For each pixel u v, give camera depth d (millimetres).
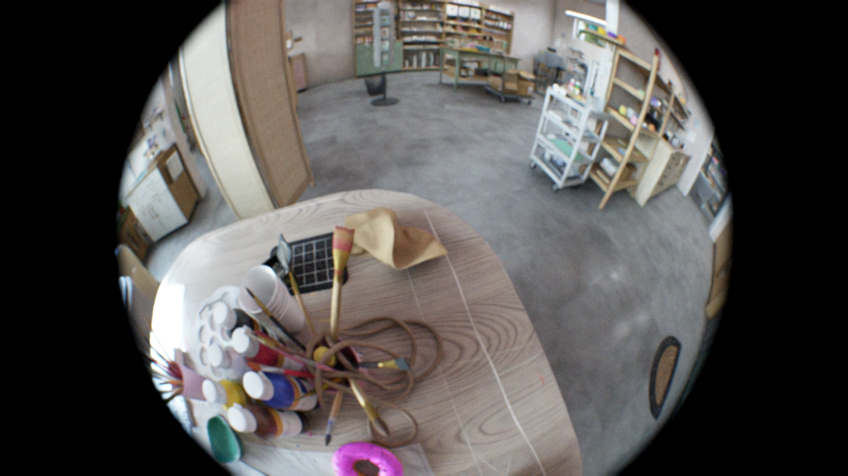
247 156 983
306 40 3094
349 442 233
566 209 1668
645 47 704
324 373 218
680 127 1886
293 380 221
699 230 1701
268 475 132
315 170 1883
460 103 2958
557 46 4308
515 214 1601
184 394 132
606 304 1138
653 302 1085
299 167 1481
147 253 1138
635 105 1323
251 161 1011
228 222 1492
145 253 1123
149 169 768
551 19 3689
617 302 1136
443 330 372
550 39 4325
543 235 1489
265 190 1187
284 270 394
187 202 1411
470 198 1682
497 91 3090
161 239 1300
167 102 699
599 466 405
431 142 2167
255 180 1126
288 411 215
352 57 3892
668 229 1623
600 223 1593
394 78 3934
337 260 223
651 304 1078
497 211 1611
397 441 244
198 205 1644
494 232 1492
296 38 2930
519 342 354
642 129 1117
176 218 1275
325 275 424
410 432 256
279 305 272
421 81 3749
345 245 219
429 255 419
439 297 410
